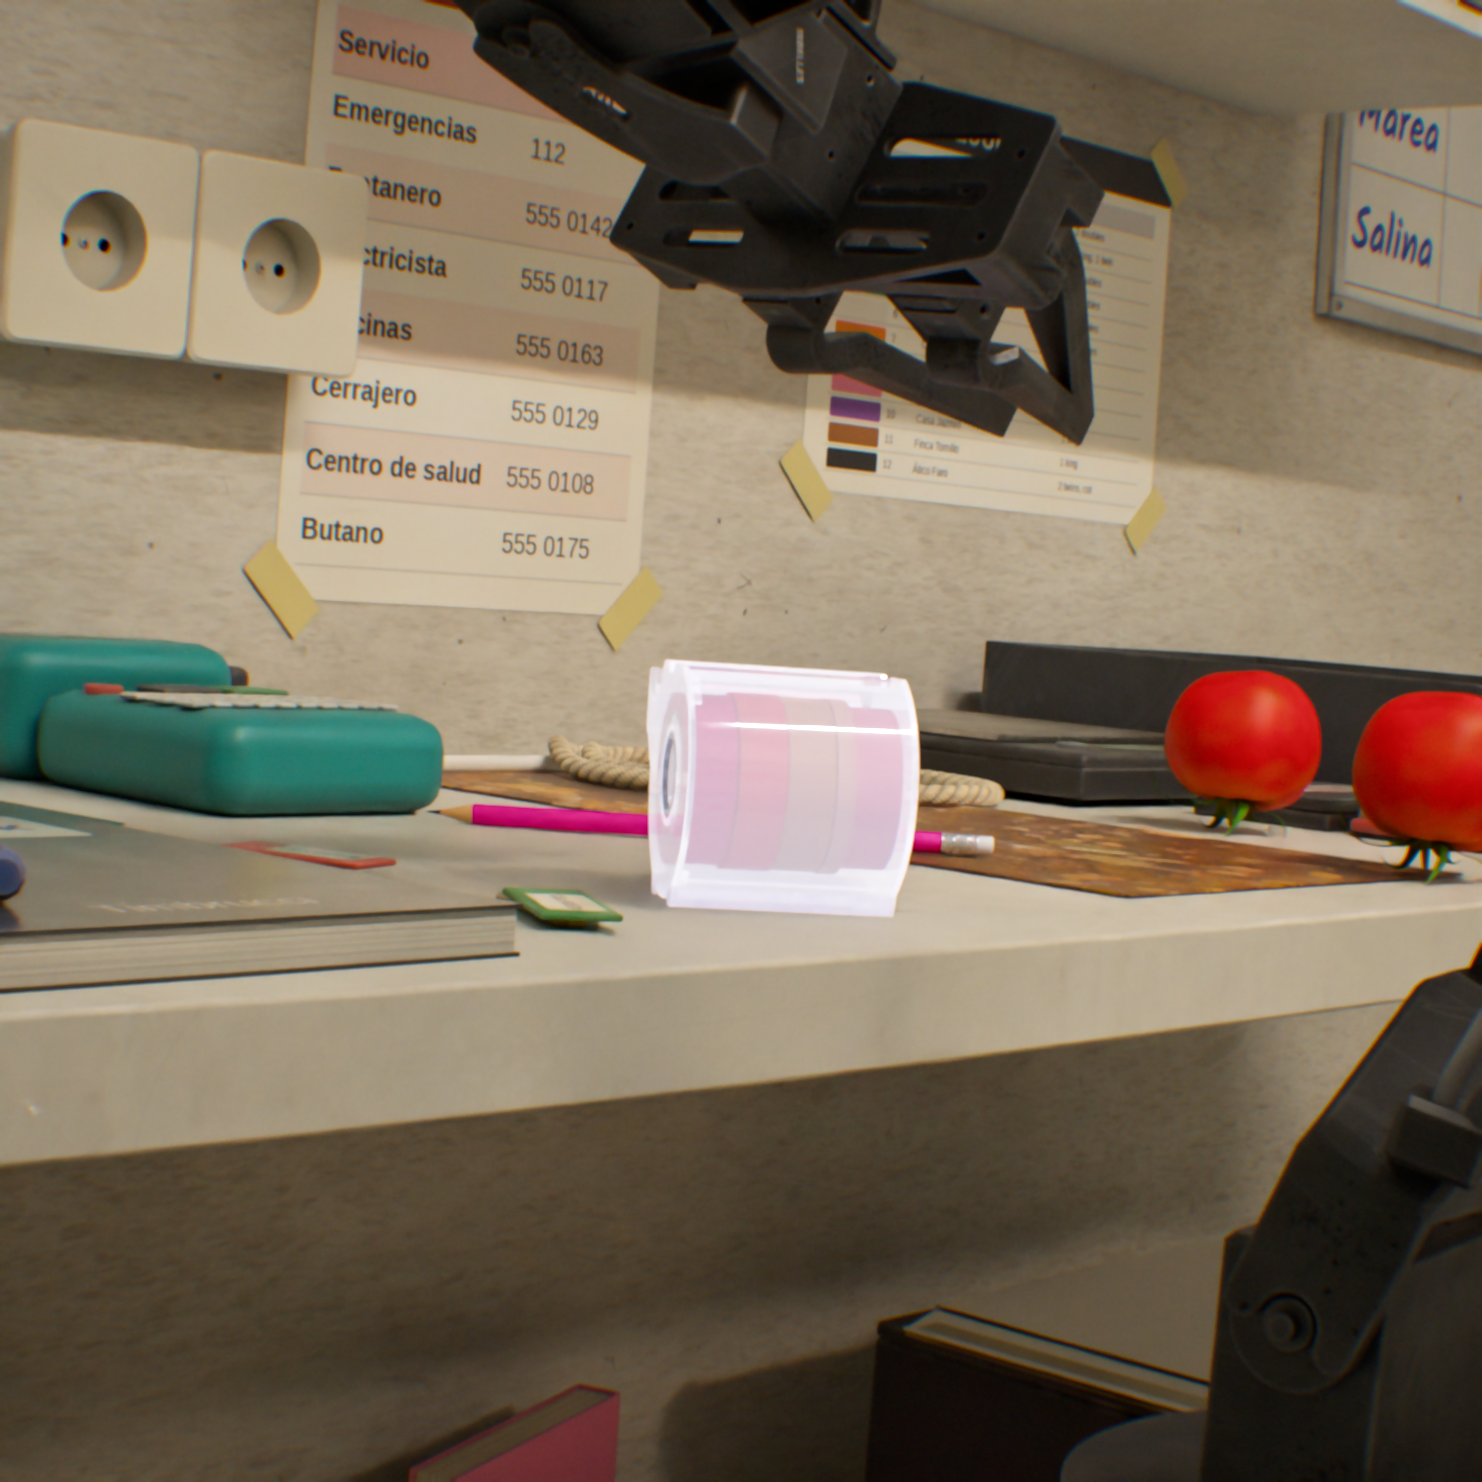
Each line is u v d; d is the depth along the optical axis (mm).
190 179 1038
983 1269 1523
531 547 1230
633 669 1284
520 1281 1268
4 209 986
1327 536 1709
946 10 1383
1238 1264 474
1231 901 831
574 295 1234
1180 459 1586
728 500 1320
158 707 888
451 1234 1234
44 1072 493
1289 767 1070
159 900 566
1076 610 1526
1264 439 1648
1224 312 1606
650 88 637
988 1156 1515
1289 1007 796
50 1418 1084
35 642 939
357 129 1137
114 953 525
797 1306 1411
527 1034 579
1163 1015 749
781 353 755
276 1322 1165
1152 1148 1632
